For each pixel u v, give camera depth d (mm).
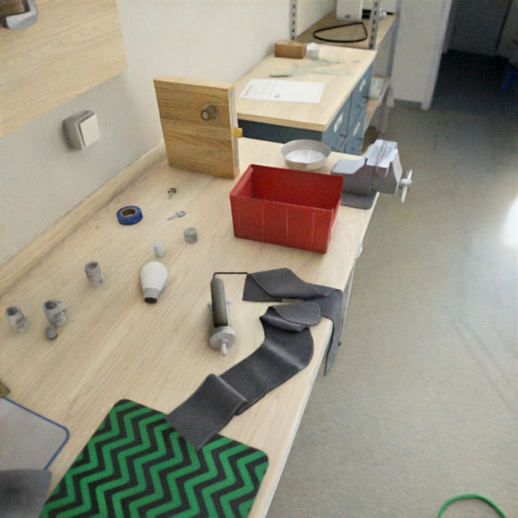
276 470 613
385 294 2113
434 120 3680
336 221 1045
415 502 1385
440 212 2637
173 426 656
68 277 925
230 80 1666
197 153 1217
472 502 1373
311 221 919
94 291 892
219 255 974
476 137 3430
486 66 4908
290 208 913
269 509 1383
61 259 971
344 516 1360
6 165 836
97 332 809
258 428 661
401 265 2273
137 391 712
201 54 1422
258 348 764
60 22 828
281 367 736
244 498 579
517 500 1371
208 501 576
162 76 1133
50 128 918
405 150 3261
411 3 3358
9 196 862
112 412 679
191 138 1192
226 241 1013
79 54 900
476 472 1450
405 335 1919
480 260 2295
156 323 823
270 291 872
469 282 2169
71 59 884
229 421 666
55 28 821
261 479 598
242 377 725
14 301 872
